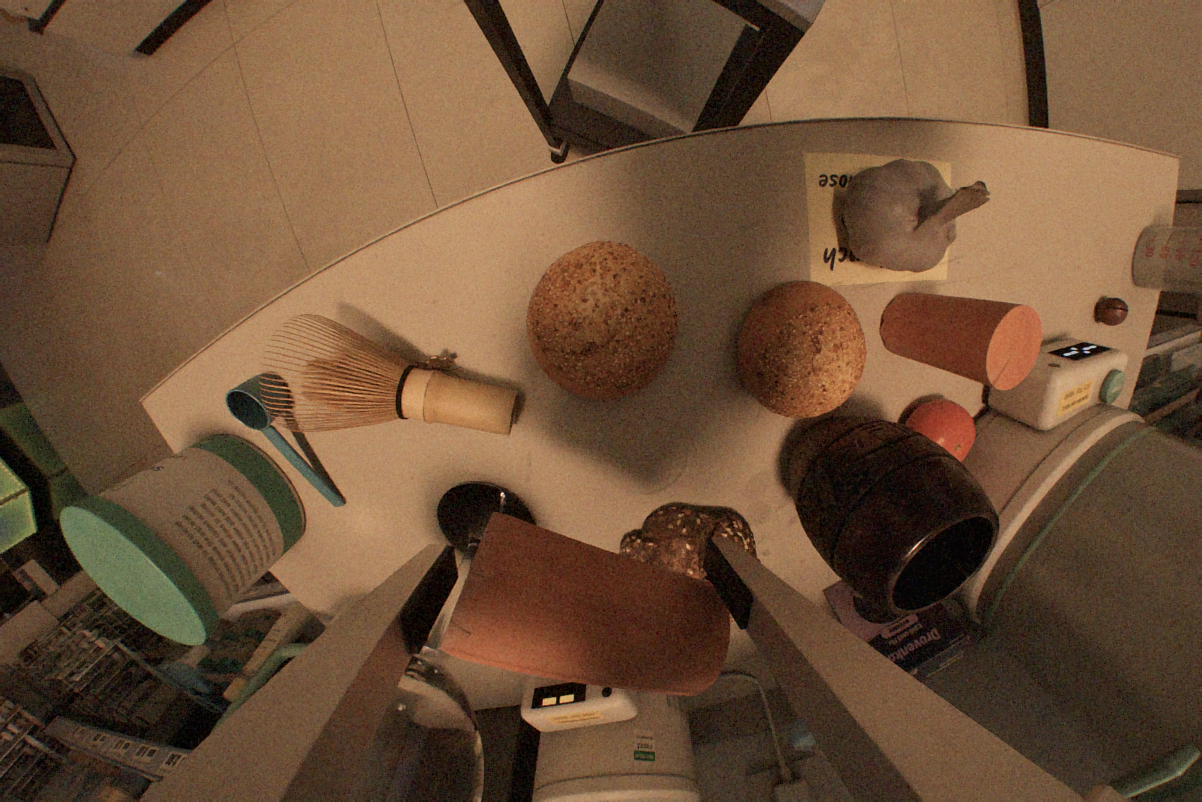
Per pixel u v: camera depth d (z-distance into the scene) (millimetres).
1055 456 166
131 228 501
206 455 130
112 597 87
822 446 175
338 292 136
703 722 361
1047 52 586
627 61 470
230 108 475
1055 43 549
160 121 403
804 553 267
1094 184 153
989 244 170
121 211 463
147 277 587
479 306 154
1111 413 159
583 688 210
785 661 67
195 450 128
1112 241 174
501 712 327
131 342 648
